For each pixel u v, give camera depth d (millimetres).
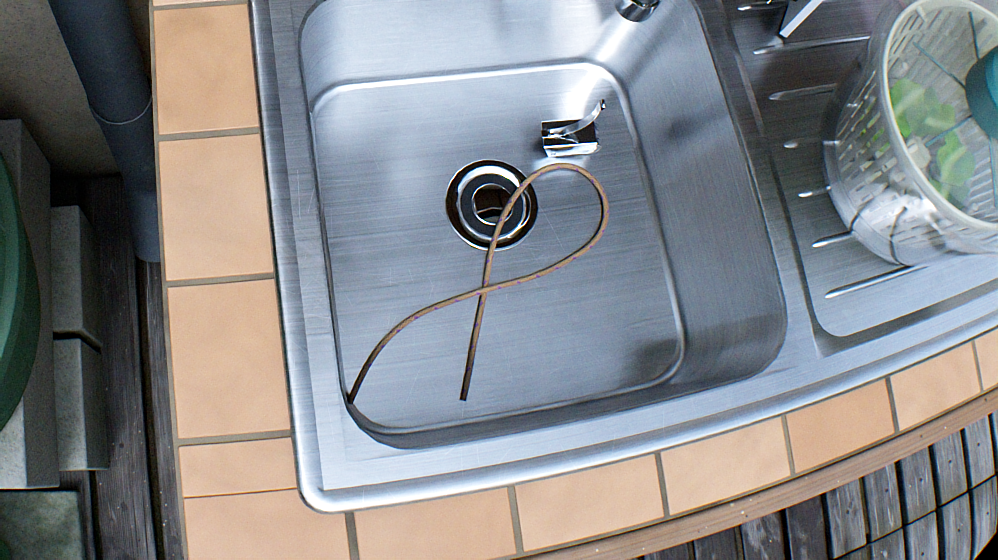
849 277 619
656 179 807
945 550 1179
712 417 560
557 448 553
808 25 738
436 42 820
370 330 748
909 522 1227
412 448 555
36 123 1369
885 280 614
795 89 705
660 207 799
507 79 875
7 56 1162
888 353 578
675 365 731
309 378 576
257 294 608
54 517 1236
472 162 829
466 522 530
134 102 1086
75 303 1264
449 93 866
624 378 727
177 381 575
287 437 558
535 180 822
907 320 594
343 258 781
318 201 643
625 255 786
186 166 654
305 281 611
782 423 559
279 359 585
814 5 679
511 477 542
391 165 826
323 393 572
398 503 534
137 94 1076
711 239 711
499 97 865
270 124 669
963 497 1234
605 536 523
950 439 1303
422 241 790
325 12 744
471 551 519
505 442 556
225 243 625
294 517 530
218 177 650
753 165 662
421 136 842
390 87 867
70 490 1265
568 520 529
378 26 784
